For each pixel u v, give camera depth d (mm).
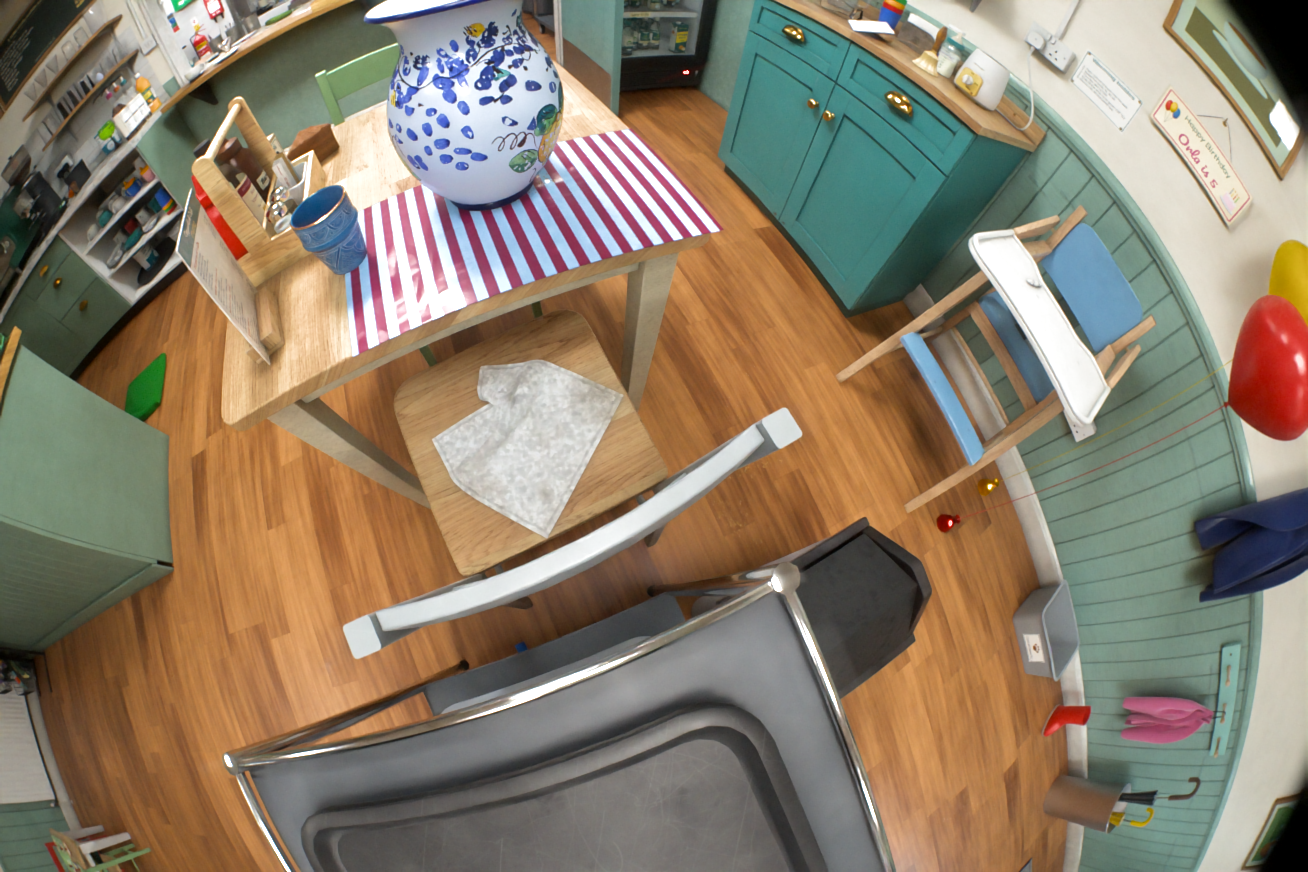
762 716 281
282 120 1408
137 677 835
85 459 655
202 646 932
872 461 1202
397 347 455
